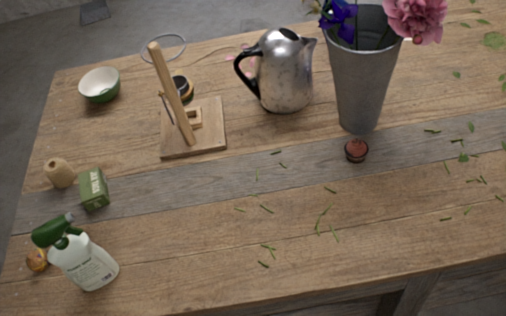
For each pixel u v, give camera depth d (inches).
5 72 125.00
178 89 44.87
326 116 49.23
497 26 55.30
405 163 43.81
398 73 52.06
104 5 139.62
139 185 46.63
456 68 51.34
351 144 43.53
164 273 39.78
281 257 39.29
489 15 56.94
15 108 113.51
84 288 38.55
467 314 66.16
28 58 127.71
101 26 132.59
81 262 35.65
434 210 40.09
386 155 44.76
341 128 47.84
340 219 40.88
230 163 46.85
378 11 40.29
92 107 55.69
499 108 46.73
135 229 43.20
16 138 105.95
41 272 41.42
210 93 54.21
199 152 48.12
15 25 141.83
